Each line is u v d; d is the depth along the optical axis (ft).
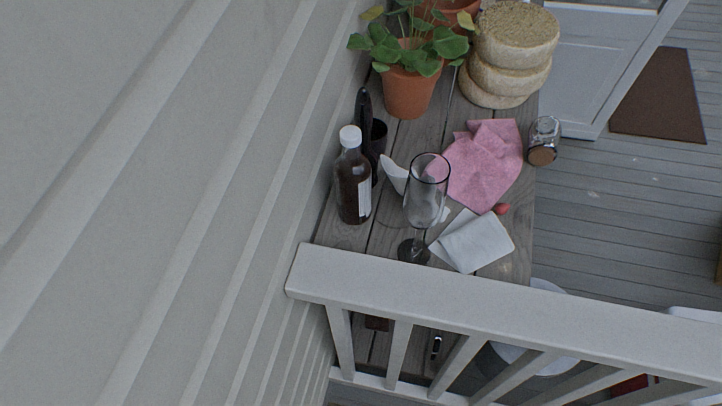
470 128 2.679
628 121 6.609
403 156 2.644
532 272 5.383
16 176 0.623
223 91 1.143
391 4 3.580
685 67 7.188
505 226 2.394
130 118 0.846
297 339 2.591
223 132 1.185
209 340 1.403
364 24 2.656
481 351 4.366
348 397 4.665
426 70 2.244
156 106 0.898
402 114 2.750
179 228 1.063
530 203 2.469
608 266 5.419
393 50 2.289
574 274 5.367
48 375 0.753
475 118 2.800
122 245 0.871
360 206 2.234
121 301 0.902
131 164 0.852
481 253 2.259
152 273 0.989
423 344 4.403
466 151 2.568
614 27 4.922
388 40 2.408
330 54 2.109
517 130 2.737
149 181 0.916
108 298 0.861
